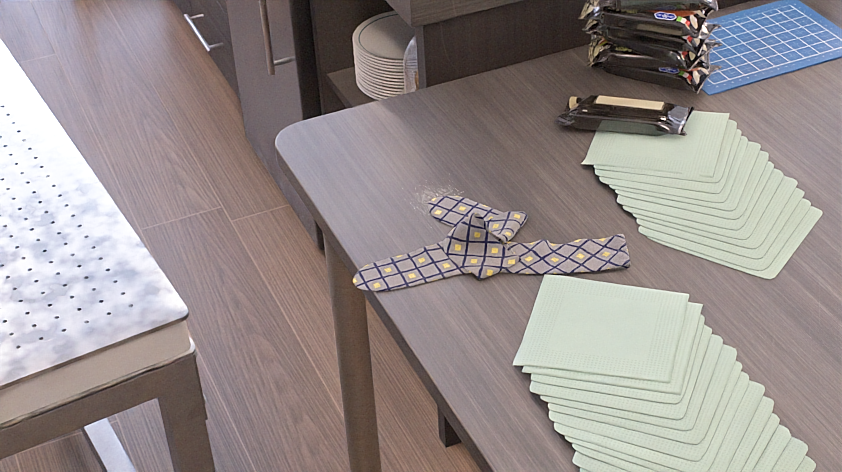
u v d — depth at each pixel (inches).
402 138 71.53
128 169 123.91
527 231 64.58
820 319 58.67
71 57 141.18
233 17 114.82
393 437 95.34
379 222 65.63
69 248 62.28
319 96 101.97
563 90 74.77
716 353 56.71
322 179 68.77
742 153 68.51
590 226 64.69
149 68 138.67
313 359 102.22
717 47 77.68
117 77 137.46
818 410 54.28
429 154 70.21
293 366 101.68
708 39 73.81
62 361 56.06
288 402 98.60
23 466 94.54
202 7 128.73
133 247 62.15
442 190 67.57
